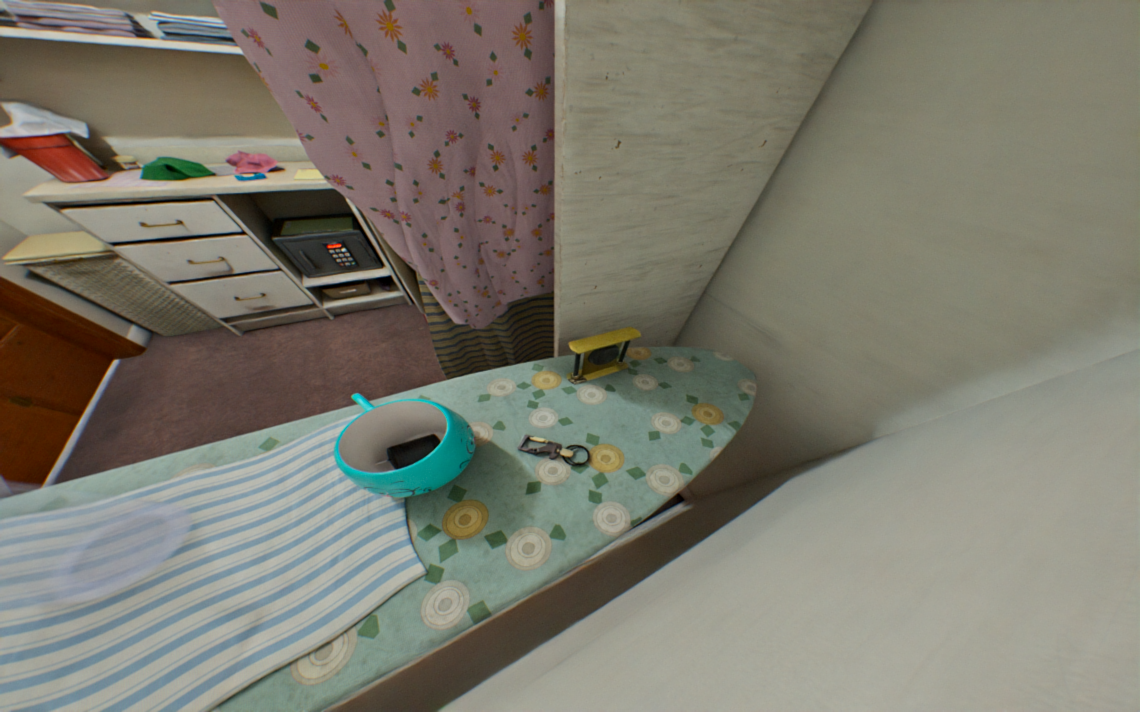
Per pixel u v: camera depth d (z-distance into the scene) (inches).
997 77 10.68
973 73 11.03
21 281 47.68
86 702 9.00
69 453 45.10
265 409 52.65
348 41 9.98
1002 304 12.79
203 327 65.35
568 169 12.02
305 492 13.63
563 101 10.12
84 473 43.21
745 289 22.54
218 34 39.49
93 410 50.43
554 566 12.26
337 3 9.33
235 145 53.30
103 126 46.18
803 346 20.74
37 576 10.98
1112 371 9.80
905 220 14.09
